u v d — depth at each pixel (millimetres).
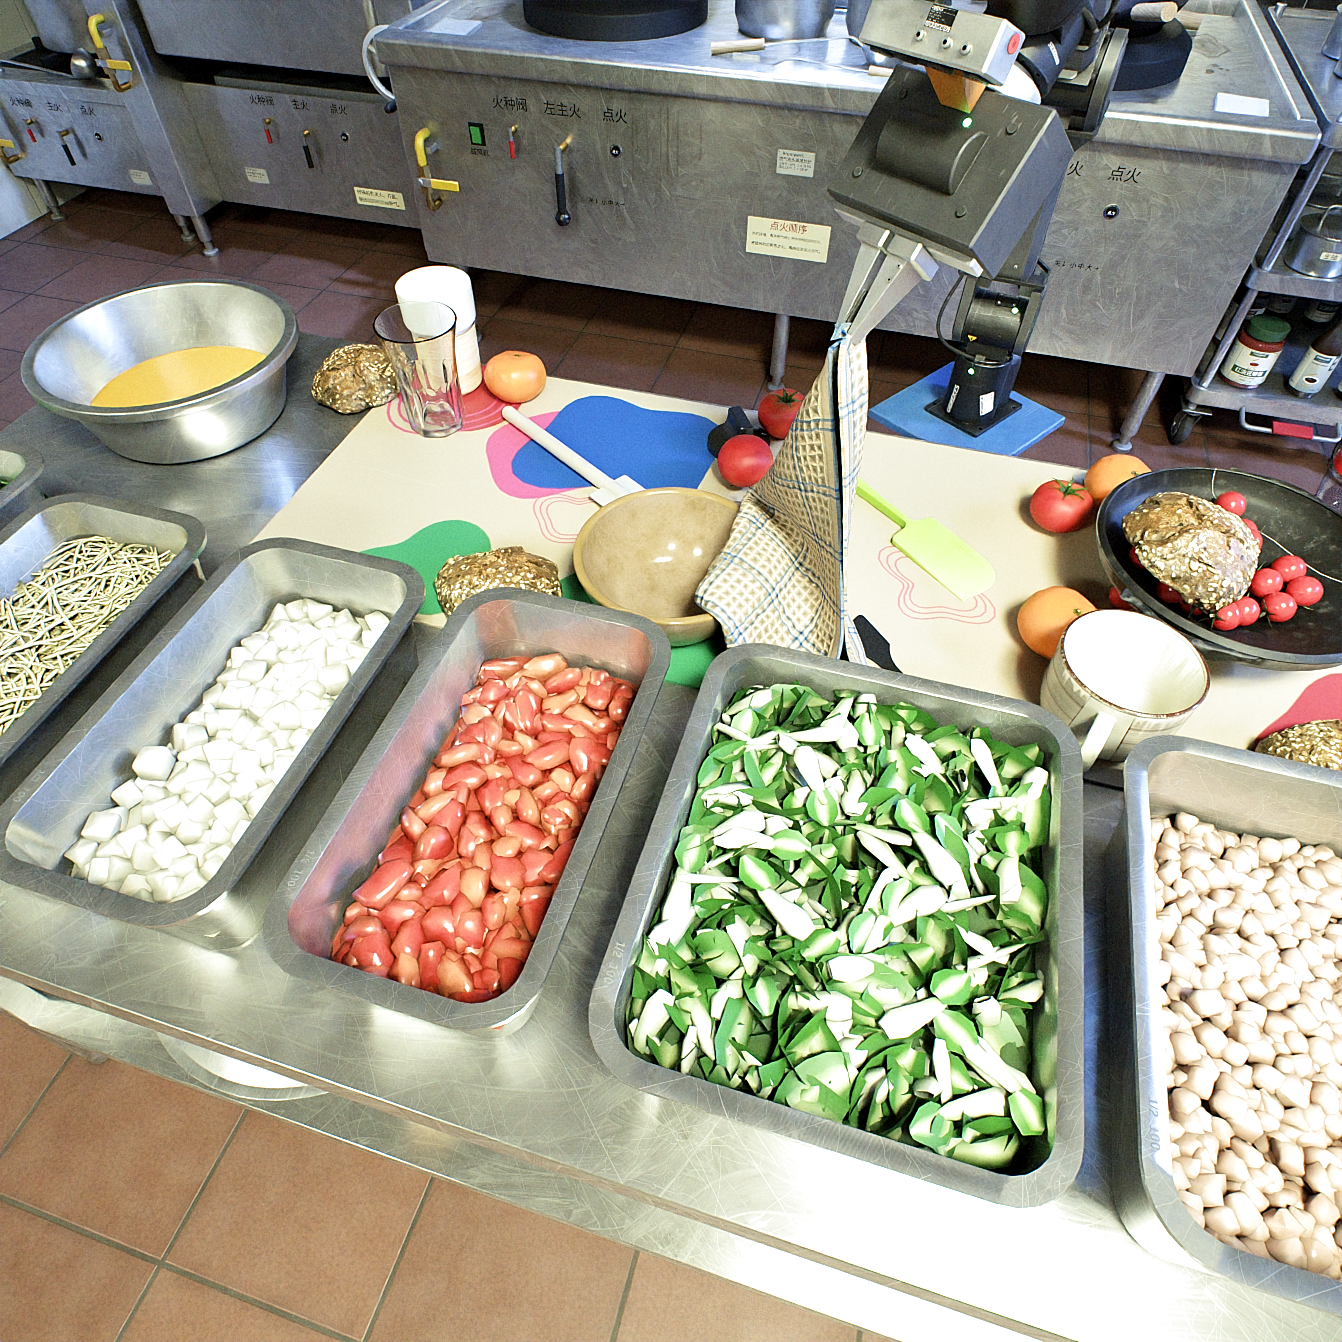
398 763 609
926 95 536
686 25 2091
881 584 834
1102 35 697
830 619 717
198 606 677
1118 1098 525
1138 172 1789
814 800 580
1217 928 581
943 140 511
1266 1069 513
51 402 863
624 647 683
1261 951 563
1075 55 689
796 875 555
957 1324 951
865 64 1949
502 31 2097
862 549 865
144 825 620
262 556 721
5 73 2772
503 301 2800
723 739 636
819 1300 964
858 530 884
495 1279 1139
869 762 608
